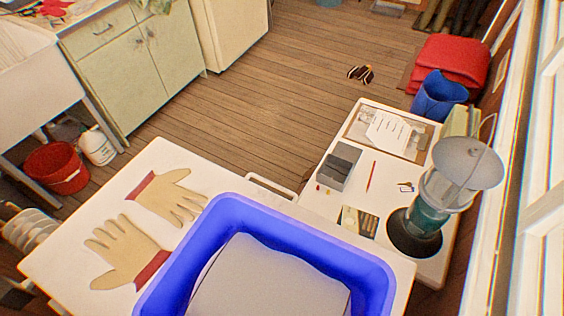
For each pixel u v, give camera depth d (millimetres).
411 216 864
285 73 2668
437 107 1436
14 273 1325
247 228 849
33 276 810
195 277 771
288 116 2340
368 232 967
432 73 1513
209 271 703
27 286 948
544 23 1268
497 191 815
